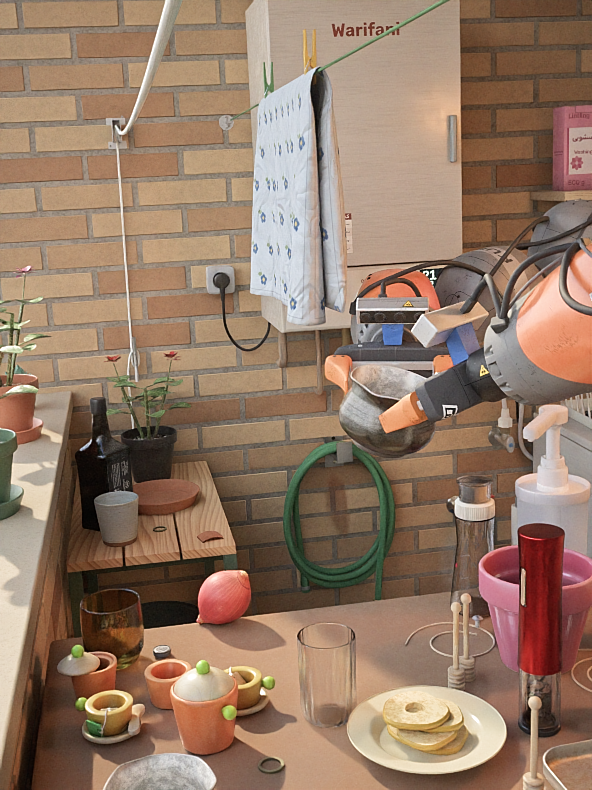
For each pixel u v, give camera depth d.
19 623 1.114
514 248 1.501
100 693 1.113
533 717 0.925
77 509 2.121
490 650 1.244
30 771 1.159
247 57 2.298
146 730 1.102
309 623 1.346
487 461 2.620
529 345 0.867
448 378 0.950
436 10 2.055
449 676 1.150
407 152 2.106
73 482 2.421
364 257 2.137
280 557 2.570
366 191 2.108
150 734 1.093
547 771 0.968
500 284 1.434
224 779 1.004
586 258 0.815
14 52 2.204
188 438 2.459
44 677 1.393
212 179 2.340
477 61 2.394
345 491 2.565
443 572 2.667
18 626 1.106
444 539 2.644
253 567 2.565
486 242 2.496
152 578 2.518
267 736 1.078
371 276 1.400
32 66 2.217
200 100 2.296
